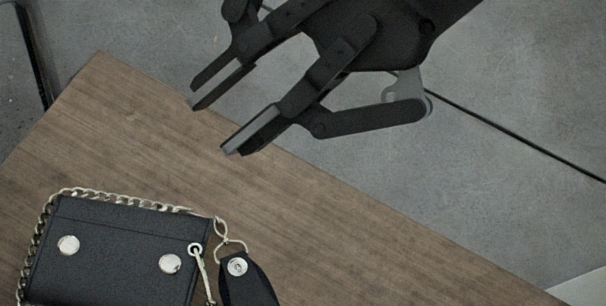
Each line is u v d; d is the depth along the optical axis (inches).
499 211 77.67
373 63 24.14
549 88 82.11
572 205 77.94
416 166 79.13
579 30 84.38
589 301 74.24
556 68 82.88
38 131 35.17
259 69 82.52
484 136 80.27
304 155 79.41
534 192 78.35
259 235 33.70
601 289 74.63
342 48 24.04
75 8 84.68
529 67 82.89
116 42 83.39
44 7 84.68
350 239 33.68
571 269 75.83
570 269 75.83
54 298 32.18
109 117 35.43
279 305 32.66
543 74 82.63
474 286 33.06
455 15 23.57
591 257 76.24
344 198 34.28
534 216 77.53
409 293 32.94
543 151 80.14
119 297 32.15
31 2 46.68
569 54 83.43
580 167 79.31
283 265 33.28
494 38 83.98
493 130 80.50
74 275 32.43
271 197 34.26
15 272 33.08
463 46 83.63
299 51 83.26
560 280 75.47
